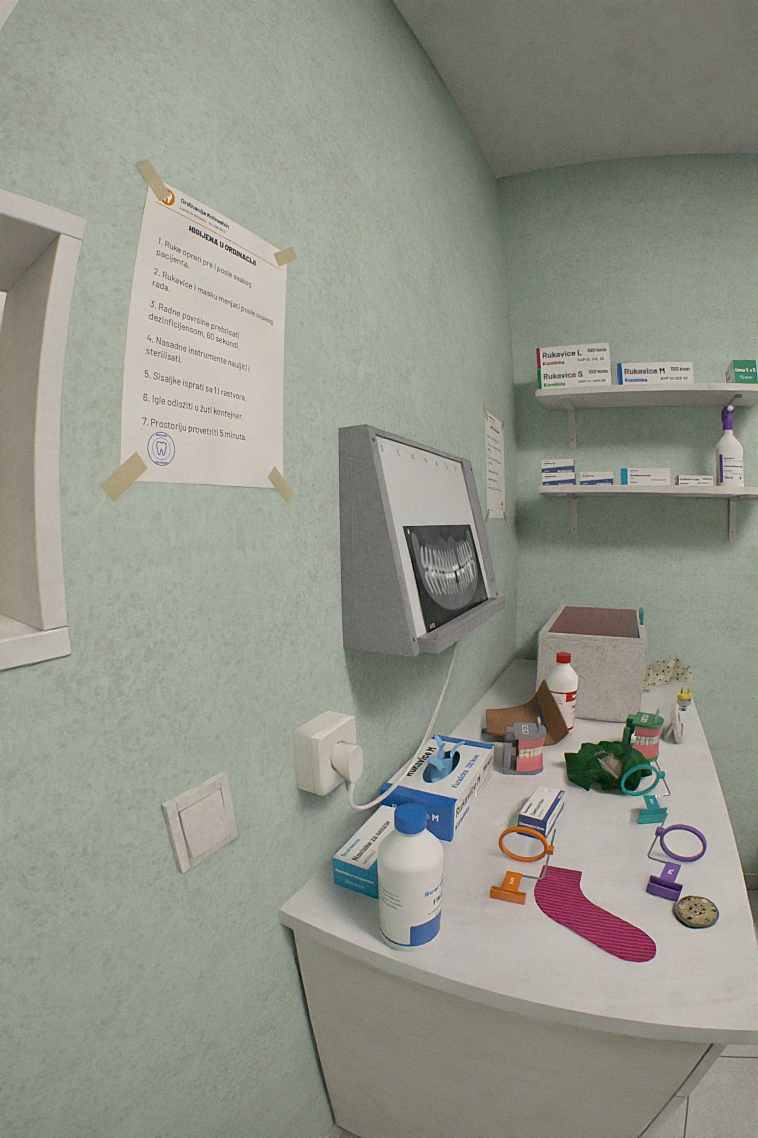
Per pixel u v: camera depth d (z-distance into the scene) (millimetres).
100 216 281
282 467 523
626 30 665
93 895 299
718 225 1134
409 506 677
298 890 557
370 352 686
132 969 316
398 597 601
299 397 543
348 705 667
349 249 615
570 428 1486
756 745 1272
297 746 549
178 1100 316
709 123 932
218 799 429
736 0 436
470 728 1092
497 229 1436
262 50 384
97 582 328
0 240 235
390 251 728
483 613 785
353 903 532
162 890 365
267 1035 473
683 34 616
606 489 1287
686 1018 291
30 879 252
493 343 1327
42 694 283
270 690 517
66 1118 196
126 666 352
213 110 351
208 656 435
